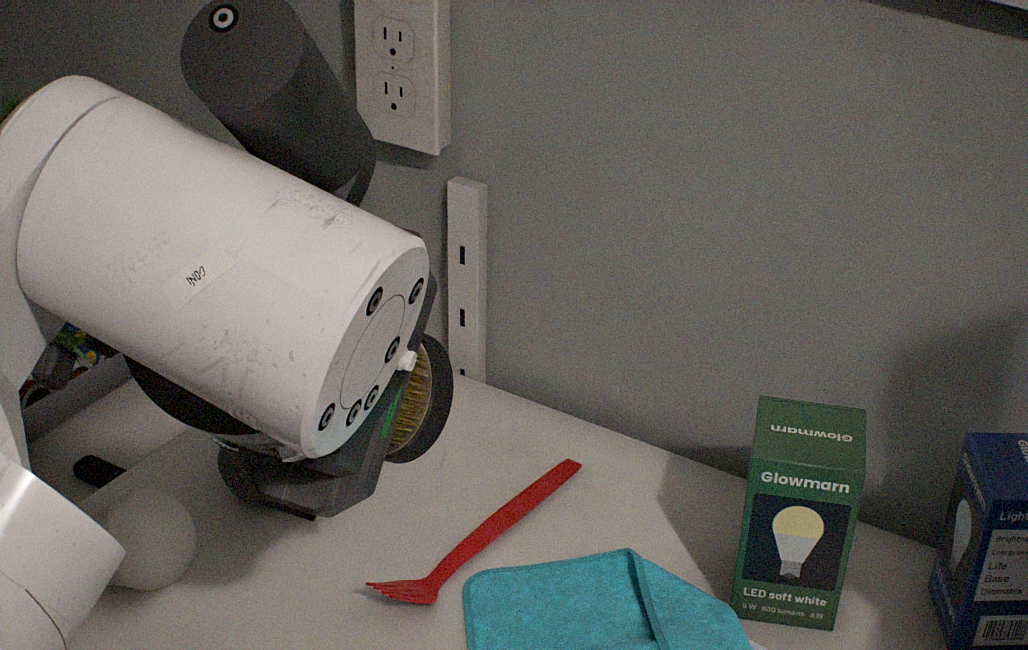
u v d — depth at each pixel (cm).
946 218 75.6
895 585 80.9
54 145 35.1
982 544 71.0
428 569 82.0
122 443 111.3
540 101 87.9
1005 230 73.8
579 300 93.3
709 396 90.7
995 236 74.4
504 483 89.5
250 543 83.6
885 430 84.1
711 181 83.5
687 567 82.4
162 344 34.8
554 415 96.4
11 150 34.9
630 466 91.3
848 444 73.6
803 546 74.8
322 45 96.2
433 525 85.6
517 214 93.1
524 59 87.2
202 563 81.8
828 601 76.3
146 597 79.0
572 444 93.4
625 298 91.1
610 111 85.3
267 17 34.9
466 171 93.9
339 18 94.2
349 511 86.6
